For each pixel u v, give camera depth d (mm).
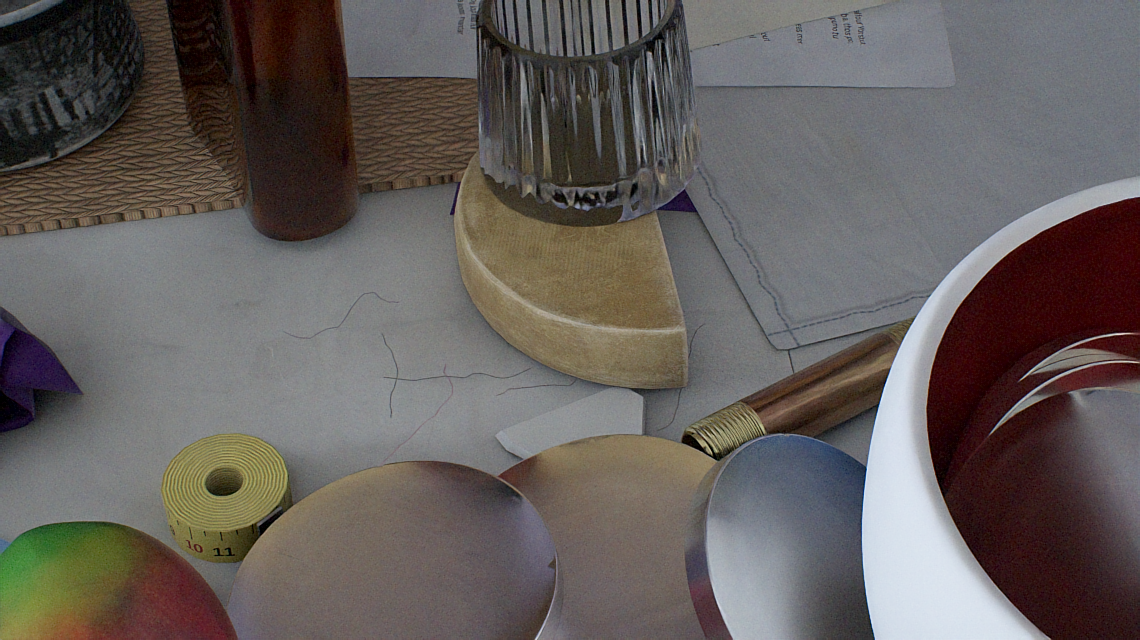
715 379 690
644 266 681
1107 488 492
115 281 720
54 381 657
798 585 573
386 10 819
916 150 769
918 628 475
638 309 667
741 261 727
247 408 680
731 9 826
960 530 524
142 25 813
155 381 688
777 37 814
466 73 792
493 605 580
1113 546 487
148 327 705
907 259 728
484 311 695
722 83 794
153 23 814
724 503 571
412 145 764
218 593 627
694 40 812
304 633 586
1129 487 487
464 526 603
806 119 781
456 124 773
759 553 570
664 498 608
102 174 752
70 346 698
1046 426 510
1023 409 517
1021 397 550
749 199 749
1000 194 752
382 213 745
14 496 653
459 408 680
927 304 517
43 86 725
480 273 686
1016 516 511
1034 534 506
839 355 669
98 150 761
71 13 714
